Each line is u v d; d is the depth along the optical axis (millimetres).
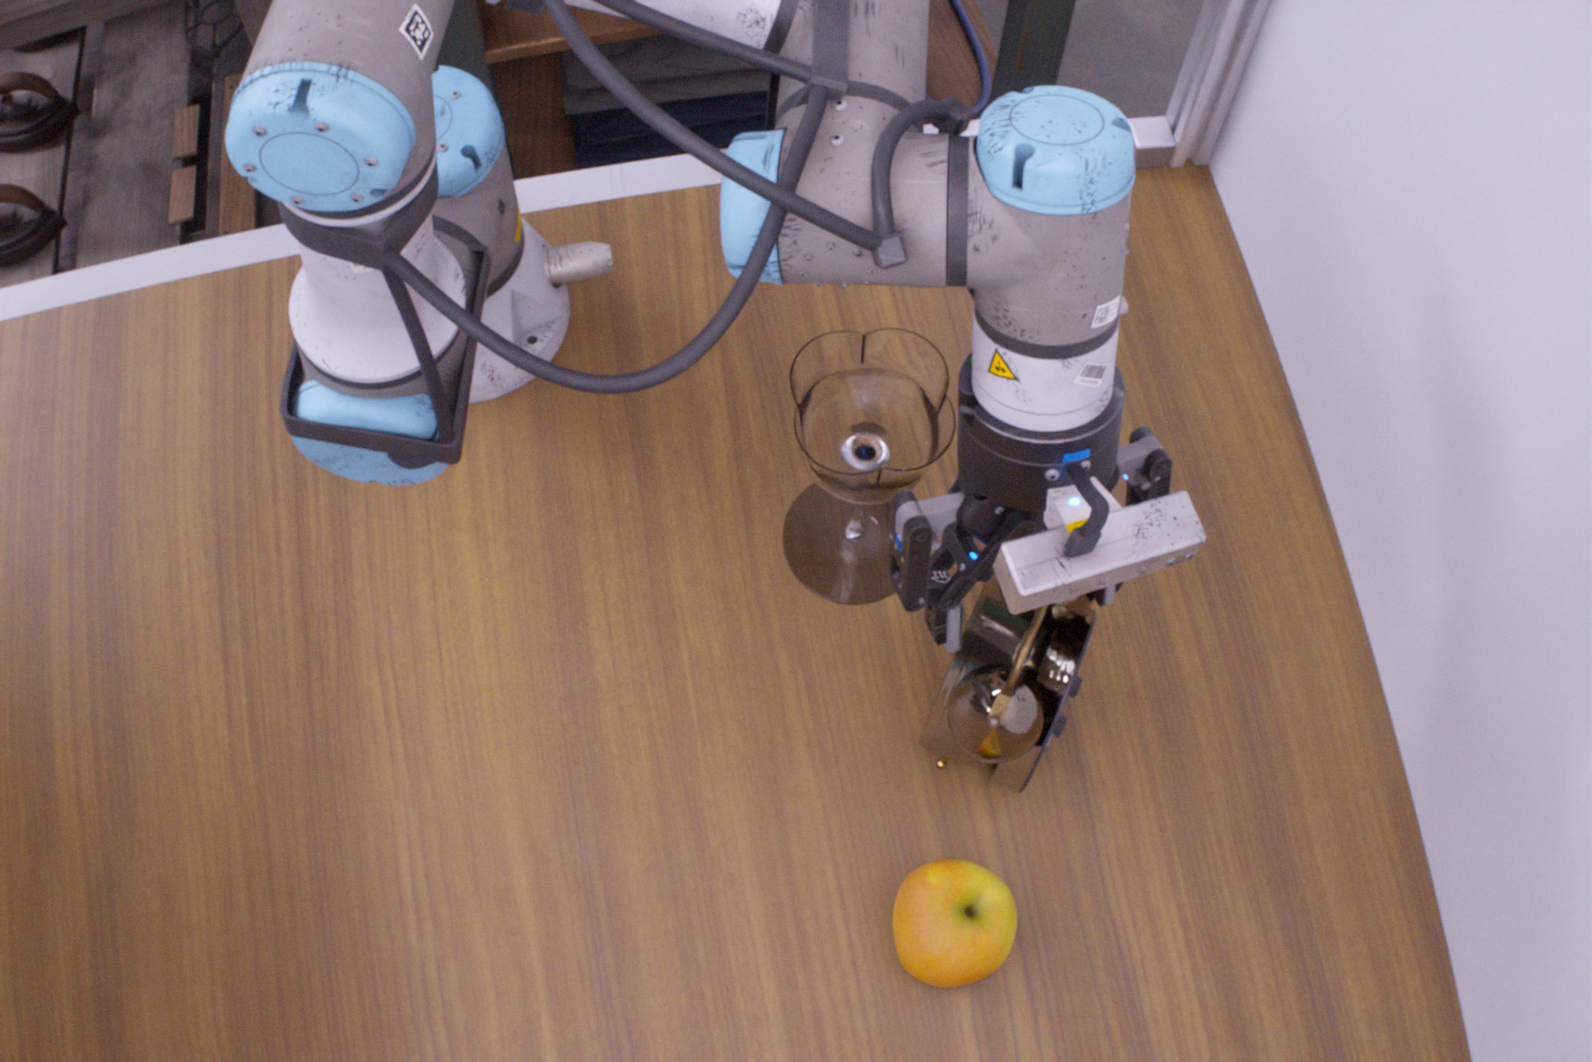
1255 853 848
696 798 853
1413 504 817
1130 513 652
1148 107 2195
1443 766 816
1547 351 649
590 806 849
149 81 1907
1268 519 932
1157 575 915
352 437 743
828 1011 808
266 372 952
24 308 973
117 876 818
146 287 977
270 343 961
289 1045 786
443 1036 794
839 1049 800
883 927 828
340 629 885
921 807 855
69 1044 775
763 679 882
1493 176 667
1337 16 792
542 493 924
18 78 1773
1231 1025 808
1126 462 724
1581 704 658
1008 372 635
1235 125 975
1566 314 627
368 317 681
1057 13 1670
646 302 978
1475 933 788
